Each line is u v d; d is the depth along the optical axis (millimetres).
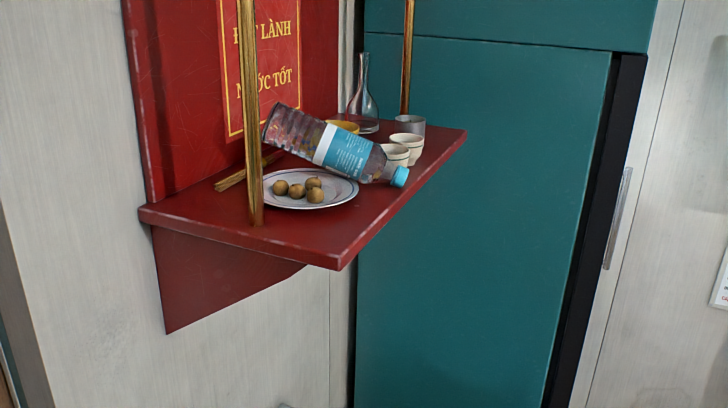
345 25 1237
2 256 603
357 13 1283
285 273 703
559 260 1261
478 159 1254
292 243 659
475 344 1438
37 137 591
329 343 1507
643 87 1656
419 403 1590
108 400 762
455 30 1172
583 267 1244
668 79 1620
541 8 1088
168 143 760
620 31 1045
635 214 1799
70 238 655
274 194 788
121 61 677
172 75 743
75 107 628
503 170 1239
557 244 1250
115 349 758
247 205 761
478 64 1178
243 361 1091
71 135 630
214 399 1017
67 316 672
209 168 855
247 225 702
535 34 1110
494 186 1262
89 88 641
